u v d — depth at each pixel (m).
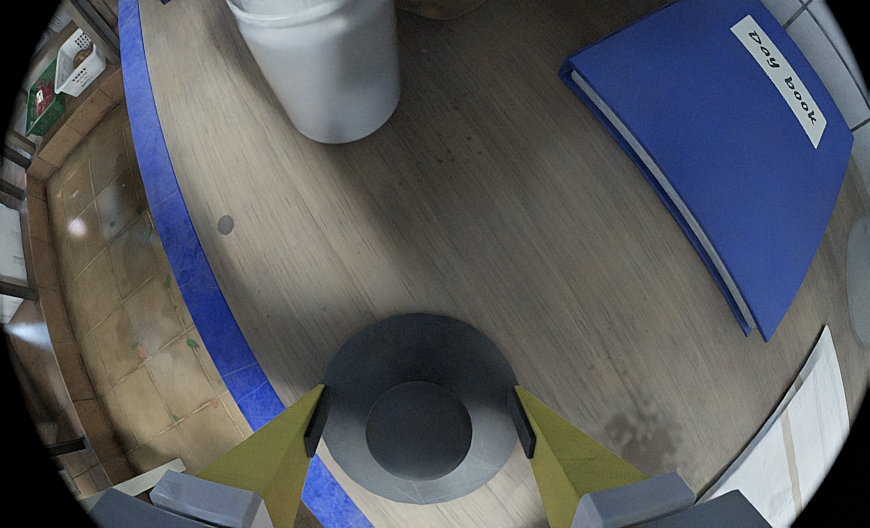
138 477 0.638
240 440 0.895
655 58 0.160
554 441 0.095
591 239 0.155
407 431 0.106
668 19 0.167
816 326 0.152
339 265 0.149
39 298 0.773
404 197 0.155
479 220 0.155
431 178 0.157
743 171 0.150
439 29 0.173
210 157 0.155
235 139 0.157
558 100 0.167
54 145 0.922
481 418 0.133
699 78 0.160
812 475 0.127
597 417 0.141
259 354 0.140
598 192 0.159
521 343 0.146
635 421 0.141
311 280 0.147
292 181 0.154
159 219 0.148
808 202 0.151
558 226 0.156
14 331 0.736
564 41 0.175
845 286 0.158
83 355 0.894
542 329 0.147
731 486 0.128
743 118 0.157
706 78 0.160
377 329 0.140
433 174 0.157
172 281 0.972
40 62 0.968
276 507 0.071
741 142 0.154
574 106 0.167
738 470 0.130
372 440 0.106
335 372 0.136
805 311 0.153
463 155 0.160
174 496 0.054
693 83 0.158
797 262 0.143
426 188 0.156
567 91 0.169
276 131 0.159
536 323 0.148
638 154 0.161
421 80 0.166
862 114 0.159
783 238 0.145
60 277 0.938
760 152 0.154
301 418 0.105
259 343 0.141
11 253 0.720
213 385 0.921
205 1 0.175
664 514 0.057
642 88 0.155
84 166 1.027
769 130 0.157
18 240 0.782
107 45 0.860
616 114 0.153
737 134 0.154
